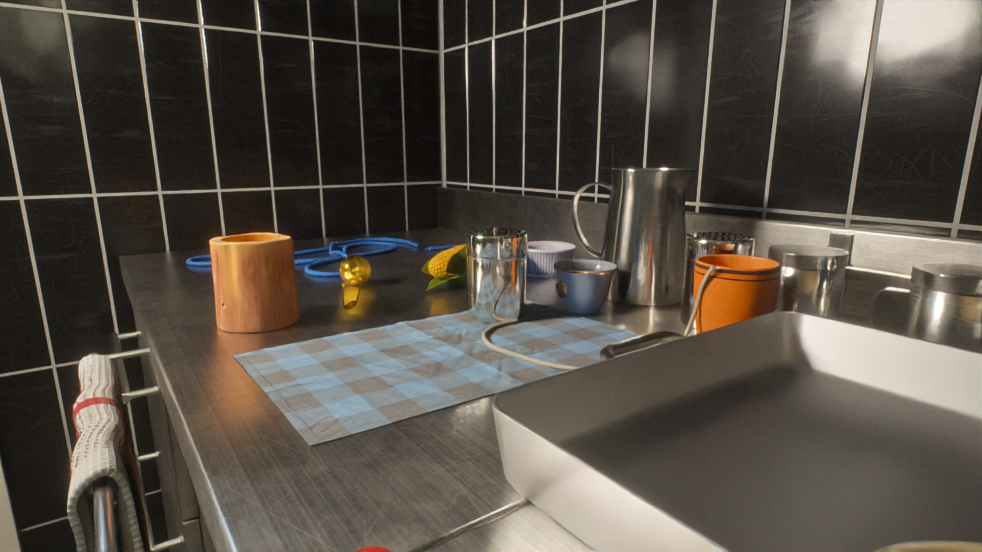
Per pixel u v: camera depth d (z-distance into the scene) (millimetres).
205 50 1076
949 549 116
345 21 1211
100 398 466
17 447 1028
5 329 986
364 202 1314
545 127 1084
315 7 1172
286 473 342
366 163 1299
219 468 347
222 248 590
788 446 367
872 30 627
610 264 687
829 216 691
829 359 478
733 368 470
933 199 603
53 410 1048
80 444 401
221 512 305
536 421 352
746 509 303
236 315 602
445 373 492
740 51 752
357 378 482
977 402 399
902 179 623
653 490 320
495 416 316
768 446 367
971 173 574
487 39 1196
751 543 277
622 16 901
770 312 520
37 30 934
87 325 1053
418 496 319
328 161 1248
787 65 706
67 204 1001
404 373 493
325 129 1231
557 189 1082
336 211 1280
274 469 346
